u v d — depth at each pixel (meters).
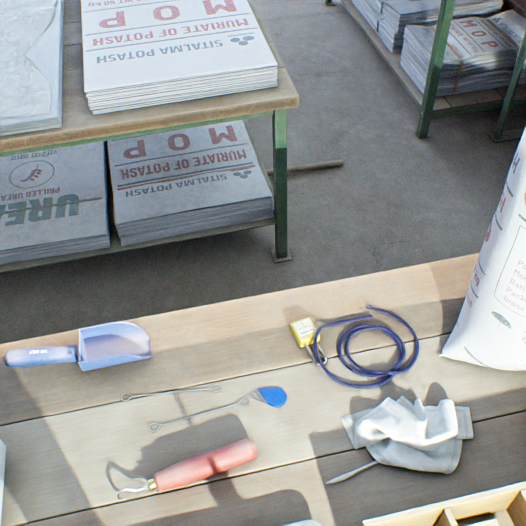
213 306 1.091
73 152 2.423
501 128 2.746
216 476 0.874
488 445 0.891
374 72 3.254
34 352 0.975
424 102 2.703
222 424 0.930
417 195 2.559
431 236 2.389
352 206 2.527
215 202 2.121
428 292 1.094
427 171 2.666
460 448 0.883
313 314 1.070
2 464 0.868
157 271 2.315
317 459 0.886
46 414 0.954
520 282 0.825
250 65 1.749
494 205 2.499
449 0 2.347
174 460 0.893
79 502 0.856
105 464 0.893
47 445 0.917
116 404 0.961
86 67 1.780
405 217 2.469
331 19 3.698
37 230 2.114
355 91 3.132
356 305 1.080
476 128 2.871
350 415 0.931
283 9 3.816
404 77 2.928
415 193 2.568
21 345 1.047
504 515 0.813
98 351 1.028
